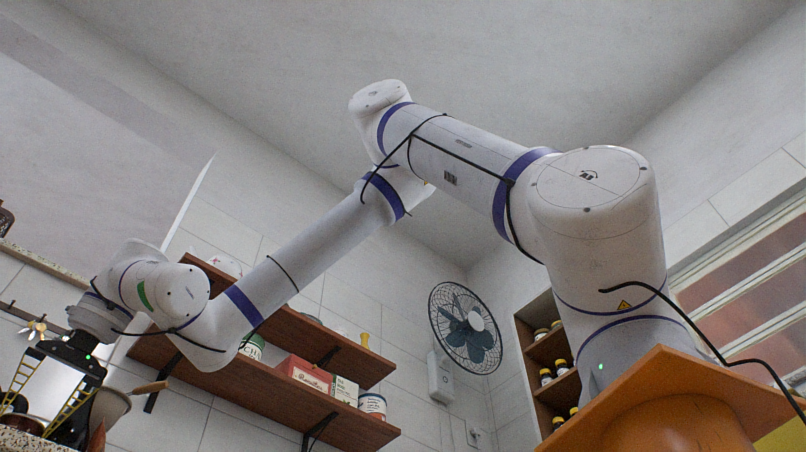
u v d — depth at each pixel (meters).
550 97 2.589
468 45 2.438
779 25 2.348
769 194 1.952
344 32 2.395
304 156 2.754
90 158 2.739
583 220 0.658
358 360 1.933
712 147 2.274
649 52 2.468
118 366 1.470
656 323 0.731
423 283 2.814
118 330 1.048
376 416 1.776
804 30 2.229
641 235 0.677
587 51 2.461
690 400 0.634
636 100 2.604
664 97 2.597
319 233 1.184
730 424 0.618
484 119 2.651
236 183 2.320
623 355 0.694
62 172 2.784
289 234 2.339
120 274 1.035
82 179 2.810
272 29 2.382
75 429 1.021
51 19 2.200
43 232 3.005
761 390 0.640
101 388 1.224
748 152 2.121
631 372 0.623
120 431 1.366
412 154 1.036
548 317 2.317
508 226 0.804
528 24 2.387
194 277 0.999
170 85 2.453
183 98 2.456
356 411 1.675
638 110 2.634
